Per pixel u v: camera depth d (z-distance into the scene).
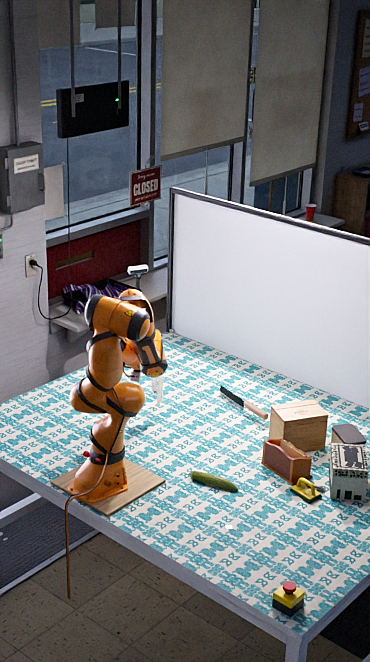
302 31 5.966
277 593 2.635
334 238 3.646
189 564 2.827
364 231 6.943
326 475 3.311
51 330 4.851
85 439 3.491
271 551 2.898
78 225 4.995
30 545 4.043
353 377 3.790
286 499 3.164
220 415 3.694
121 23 4.830
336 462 3.154
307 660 3.463
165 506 3.105
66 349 5.008
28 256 4.579
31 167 4.318
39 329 4.800
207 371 4.056
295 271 3.826
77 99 4.631
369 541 2.960
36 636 3.537
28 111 4.318
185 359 4.162
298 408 3.453
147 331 2.881
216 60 5.370
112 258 5.303
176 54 5.084
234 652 3.490
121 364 2.932
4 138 4.254
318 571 2.814
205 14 5.176
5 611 3.659
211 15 5.218
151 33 4.915
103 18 4.721
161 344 3.250
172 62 5.077
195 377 3.999
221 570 2.805
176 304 4.363
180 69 5.146
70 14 4.431
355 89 6.578
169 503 3.122
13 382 4.764
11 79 4.186
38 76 4.304
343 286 3.686
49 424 3.587
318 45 6.159
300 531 2.998
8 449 3.409
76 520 4.222
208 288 4.191
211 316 4.231
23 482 3.320
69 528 4.165
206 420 3.654
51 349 4.915
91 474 3.106
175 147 5.309
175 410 3.721
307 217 6.553
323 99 6.421
